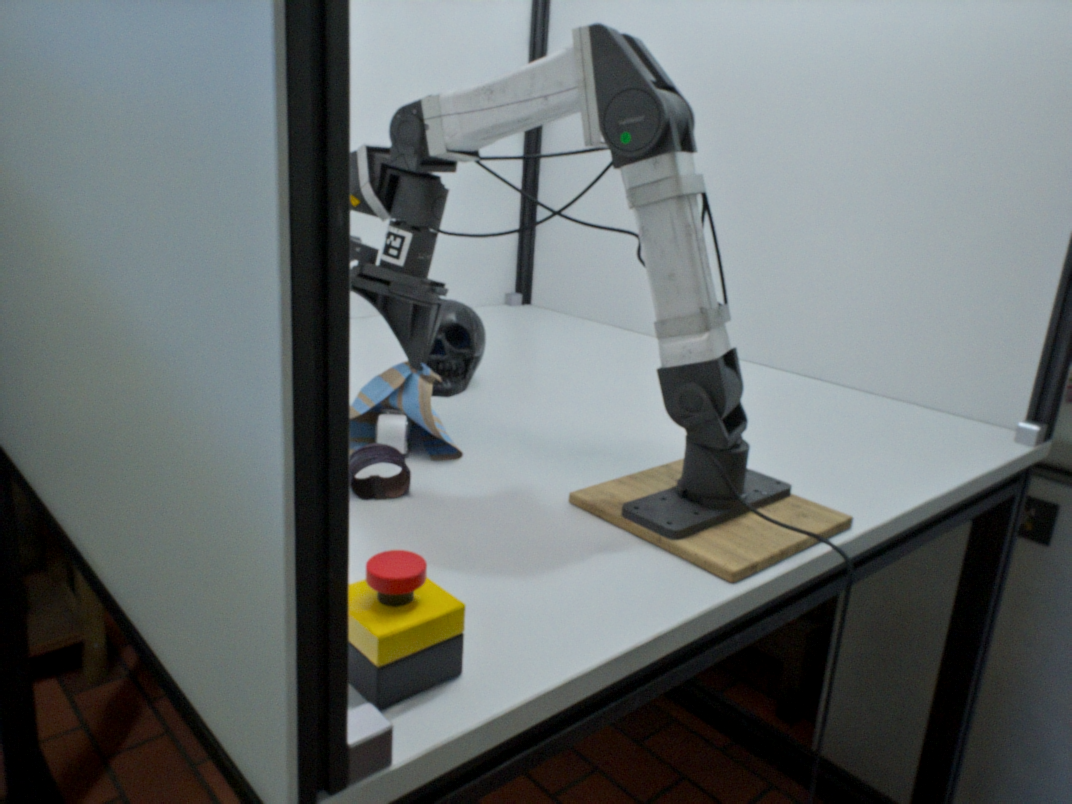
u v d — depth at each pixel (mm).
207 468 461
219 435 440
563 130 1797
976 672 1250
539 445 1022
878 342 1339
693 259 780
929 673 1552
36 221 673
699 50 1515
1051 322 1128
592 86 765
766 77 1423
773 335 1480
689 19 1522
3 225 769
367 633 522
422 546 747
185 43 401
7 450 953
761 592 726
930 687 1555
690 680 1706
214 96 385
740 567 720
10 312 802
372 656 521
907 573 1556
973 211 1209
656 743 1850
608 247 1746
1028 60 1134
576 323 1771
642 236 797
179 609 534
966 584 1233
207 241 415
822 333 1410
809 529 804
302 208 361
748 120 1459
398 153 887
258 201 366
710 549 749
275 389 380
